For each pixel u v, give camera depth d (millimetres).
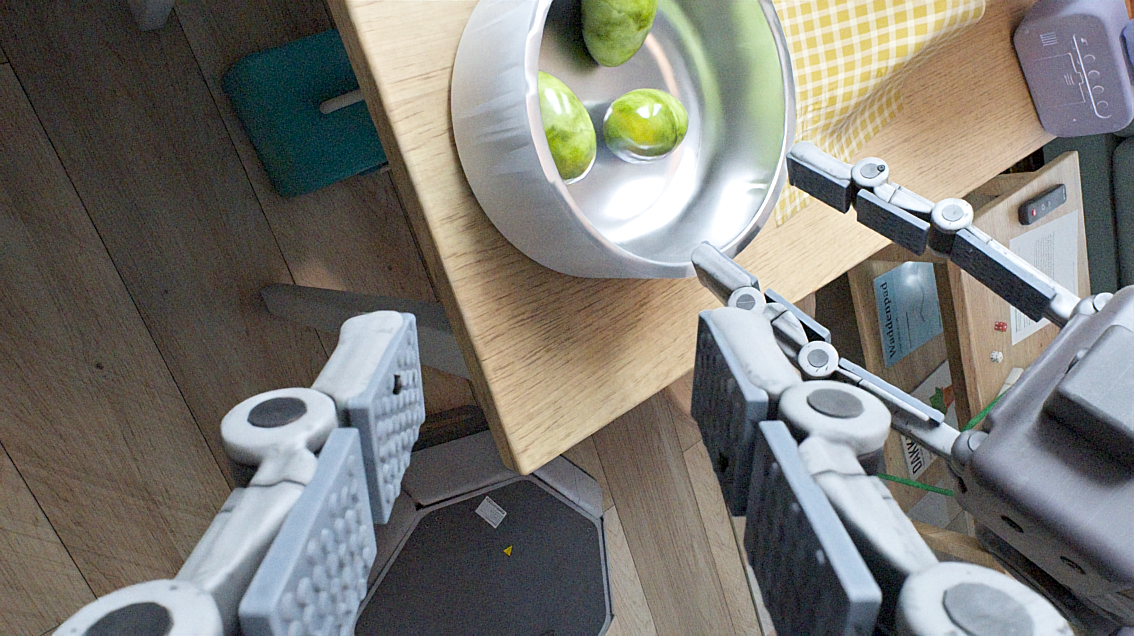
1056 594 462
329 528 92
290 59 881
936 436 278
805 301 993
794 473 95
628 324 445
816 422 104
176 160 942
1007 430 250
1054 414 242
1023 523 249
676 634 1541
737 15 396
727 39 412
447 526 921
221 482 1005
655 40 425
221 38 961
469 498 936
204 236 968
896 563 82
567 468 1085
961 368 1406
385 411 118
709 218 421
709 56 427
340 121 920
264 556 85
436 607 922
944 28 488
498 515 963
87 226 894
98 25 884
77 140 881
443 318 532
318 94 903
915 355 1697
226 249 985
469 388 1213
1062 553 243
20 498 878
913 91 597
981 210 1330
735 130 430
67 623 71
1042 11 654
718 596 1607
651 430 1453
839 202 339
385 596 881
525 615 1001
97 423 917
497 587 971
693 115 442
